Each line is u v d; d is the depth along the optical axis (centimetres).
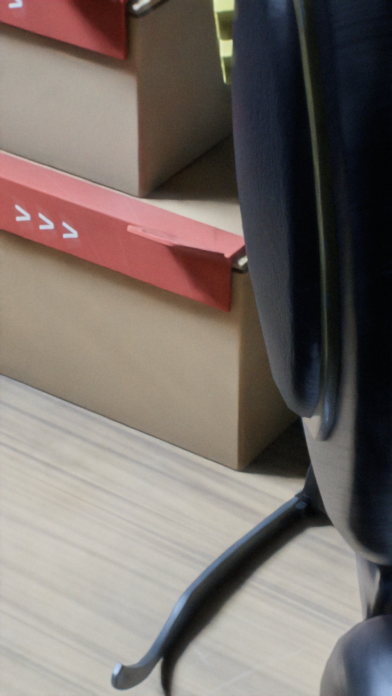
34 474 76.2
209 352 74.1
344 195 11.1
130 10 70.5
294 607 70.2
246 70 12.6
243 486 75.6
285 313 12.3
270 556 72.4
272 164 12.1
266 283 12.7
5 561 72.2
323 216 11.6
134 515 74.2
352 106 10.9
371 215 10.9
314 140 11.6
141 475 76.1
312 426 13.2
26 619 69.7
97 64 72.6
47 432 78.3
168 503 74.8
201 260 71.7
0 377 81.2
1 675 67.5
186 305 73.6
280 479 75.9
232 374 74.0
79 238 74.6
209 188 75.2
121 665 63.2
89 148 74.8
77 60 73.1
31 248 76.8
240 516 74.2
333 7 11.0
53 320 78.0
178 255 72.2
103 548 72.8
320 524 73.8
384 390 11.3
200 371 74.8
